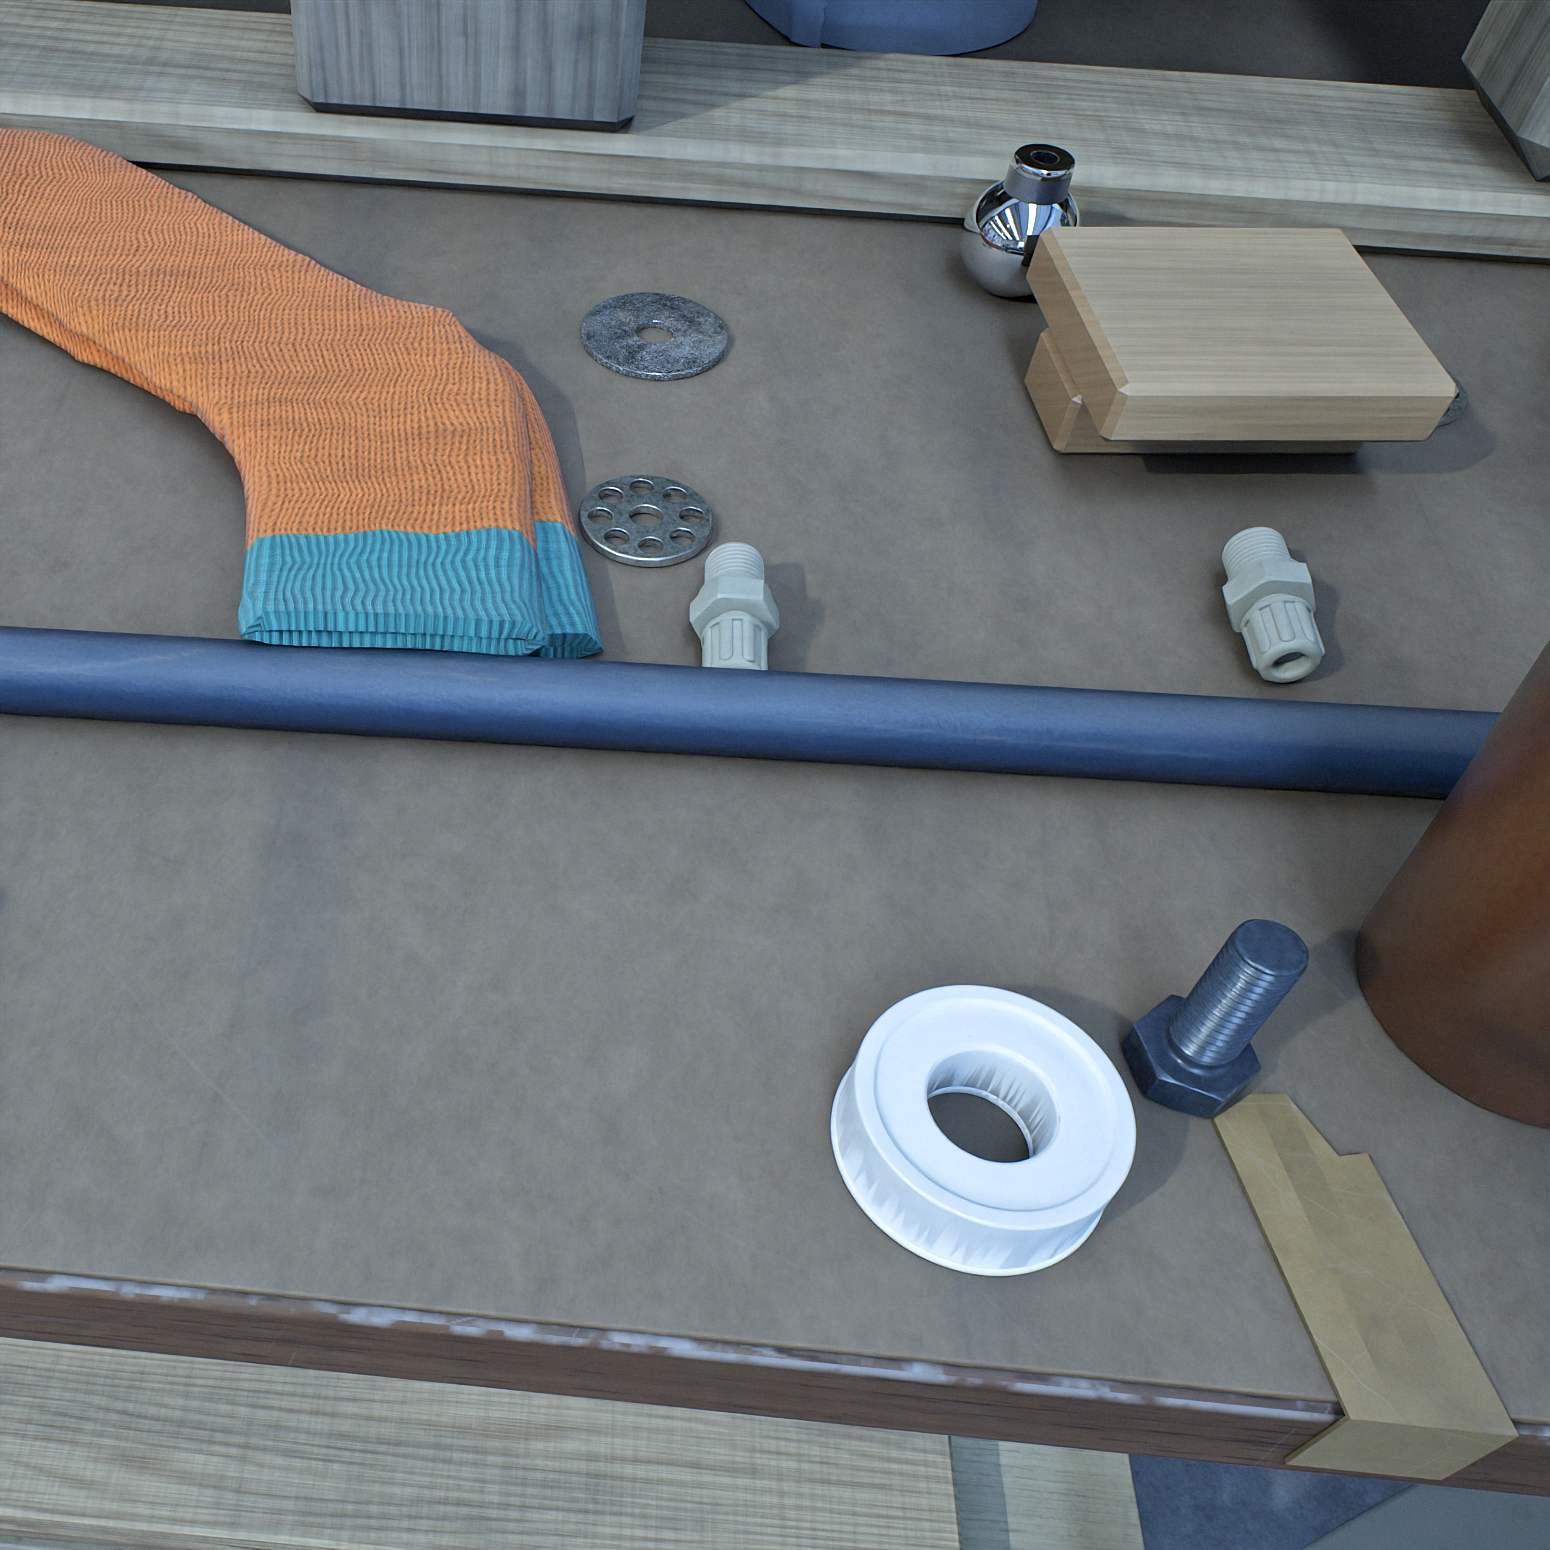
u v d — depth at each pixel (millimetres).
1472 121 453
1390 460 378
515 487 337
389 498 334
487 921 281
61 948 275
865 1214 245
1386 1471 240
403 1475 755
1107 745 295
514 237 437
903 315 415
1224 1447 242
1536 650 334
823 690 297
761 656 312
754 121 443
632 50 417
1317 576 349
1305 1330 234
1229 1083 253
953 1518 748
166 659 299
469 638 304
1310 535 358
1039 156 400
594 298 417
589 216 446
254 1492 749
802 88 457
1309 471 374
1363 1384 228
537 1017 268
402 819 296
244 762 305
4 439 371
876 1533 743
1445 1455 233
